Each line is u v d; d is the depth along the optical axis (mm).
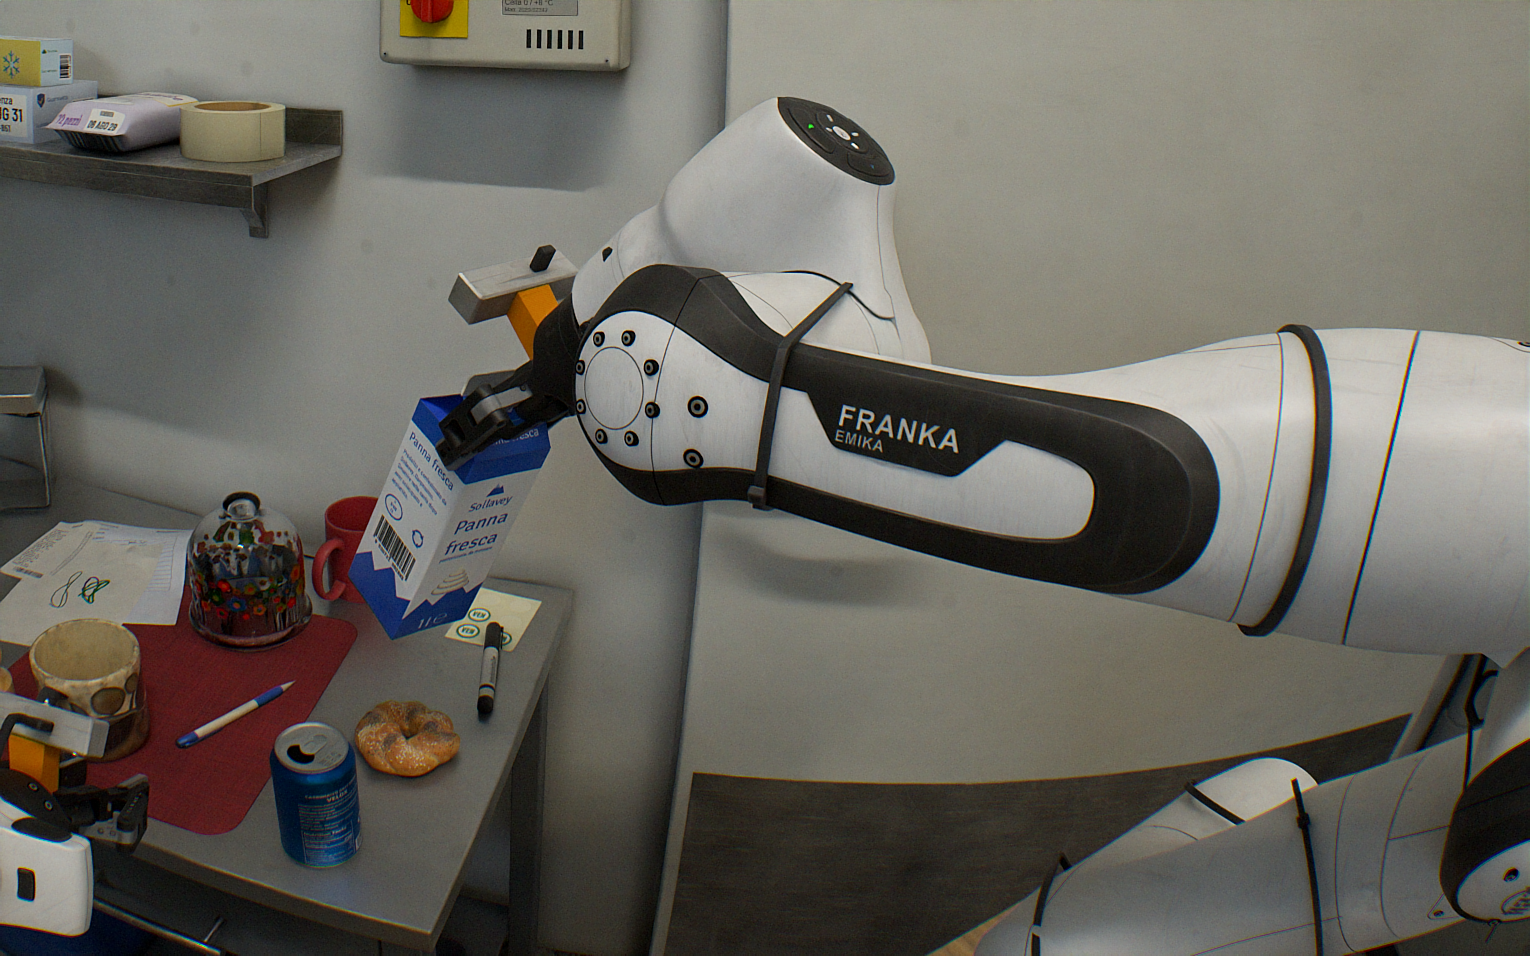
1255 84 740
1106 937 257
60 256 1167
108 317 1148
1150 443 226
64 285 1166
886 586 821
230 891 530
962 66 813
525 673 818
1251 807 309
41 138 985
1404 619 166
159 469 1132
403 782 657
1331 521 193
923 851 793
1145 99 769
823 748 831
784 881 833
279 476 1086
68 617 838
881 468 279
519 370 571
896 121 828
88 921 339
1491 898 73
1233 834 263
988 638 792
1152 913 253
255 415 1093
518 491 621
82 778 523
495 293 572
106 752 631
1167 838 312
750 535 857
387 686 790
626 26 938
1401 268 691
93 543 985
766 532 853
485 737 721
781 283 393
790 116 439
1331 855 198
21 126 975
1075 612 769
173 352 1122
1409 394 195
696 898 859
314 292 1070
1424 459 178
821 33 846
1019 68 800
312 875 539
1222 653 721
